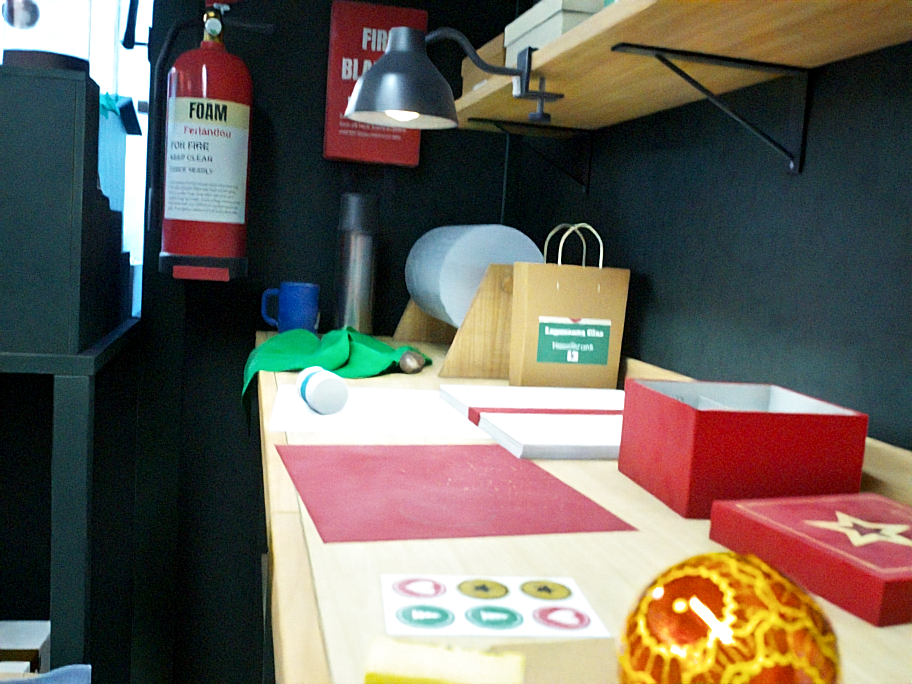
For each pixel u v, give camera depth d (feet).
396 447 2.647
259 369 3.952
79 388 3.771
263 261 5.513
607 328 3.826
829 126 2.690
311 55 5.429
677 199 3.640
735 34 2.440
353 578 1.604
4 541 5.360
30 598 5.435
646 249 3.905
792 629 0.949
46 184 3.651
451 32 3.118
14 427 5.296
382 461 2.468
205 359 5.504
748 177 3.124
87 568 3.909
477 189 5.764
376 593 1.543
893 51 2.425
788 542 1.741
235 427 5.596
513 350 3.919
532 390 3.590
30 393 5.294
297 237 5.542
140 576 5.572
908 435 2.314
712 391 2.573
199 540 5.629
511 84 3.441
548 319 3.771
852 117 2.586
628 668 1.011
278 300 5.245
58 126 3.635
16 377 5.266
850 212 2.580
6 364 3.693
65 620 3.872
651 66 2.933
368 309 5.295
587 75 3.161
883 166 2.449
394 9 5.381
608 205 4.340
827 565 1.644
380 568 1.663
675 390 2.552
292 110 5.443
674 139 3.687
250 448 5.633
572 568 1.733
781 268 2.907
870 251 2.489
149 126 5.267
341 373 3.960
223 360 5.530
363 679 1.148
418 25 5.424
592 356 3.825
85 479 3.822
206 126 4.813
